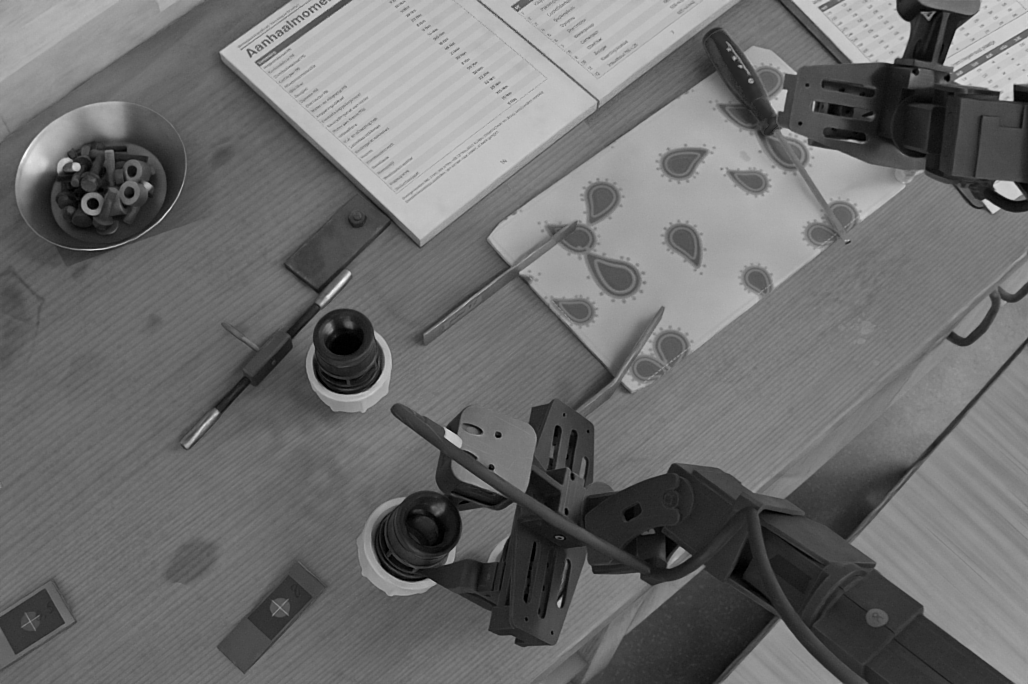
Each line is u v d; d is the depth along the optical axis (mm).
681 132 1041
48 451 998
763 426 968
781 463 959
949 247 1002
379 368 947
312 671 936
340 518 967
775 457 960
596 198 1027
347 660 936
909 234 1008
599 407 980
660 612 1851
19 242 1054
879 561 983
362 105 1056
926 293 992
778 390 975
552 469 762
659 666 1829
